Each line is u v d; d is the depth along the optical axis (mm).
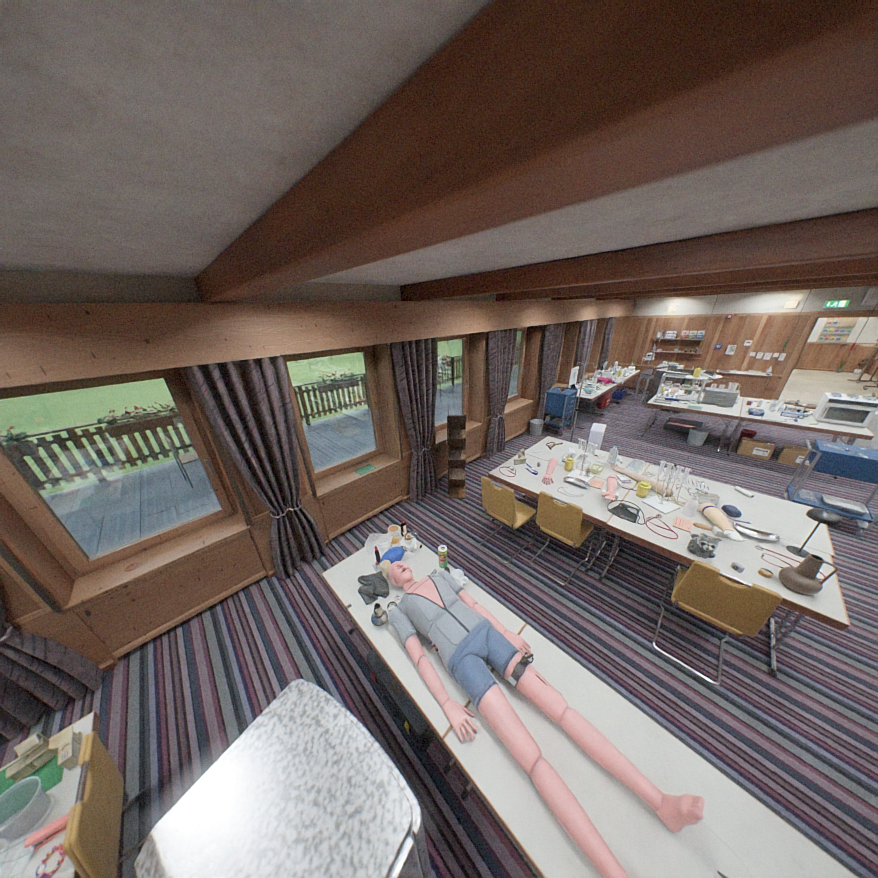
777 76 204
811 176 789
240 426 2309
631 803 1097
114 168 591
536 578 2891
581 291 3464
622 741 1254
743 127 263
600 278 1798
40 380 1556
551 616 2527
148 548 2483
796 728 1803
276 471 2675
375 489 3722
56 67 360
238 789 1018
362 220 552
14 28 311
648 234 1357
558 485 3091
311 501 3123
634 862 980
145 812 1603
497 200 408
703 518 2524
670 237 1440
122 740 1888
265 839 917
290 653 2338
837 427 4148
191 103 428
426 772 1697
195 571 2524
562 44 271
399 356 3187
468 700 1410
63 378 1608
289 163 603
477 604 1799
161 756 1809
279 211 780
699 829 1036
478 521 3716
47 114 436
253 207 824
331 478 3472
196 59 358
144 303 1739
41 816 1110
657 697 1975
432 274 2369
